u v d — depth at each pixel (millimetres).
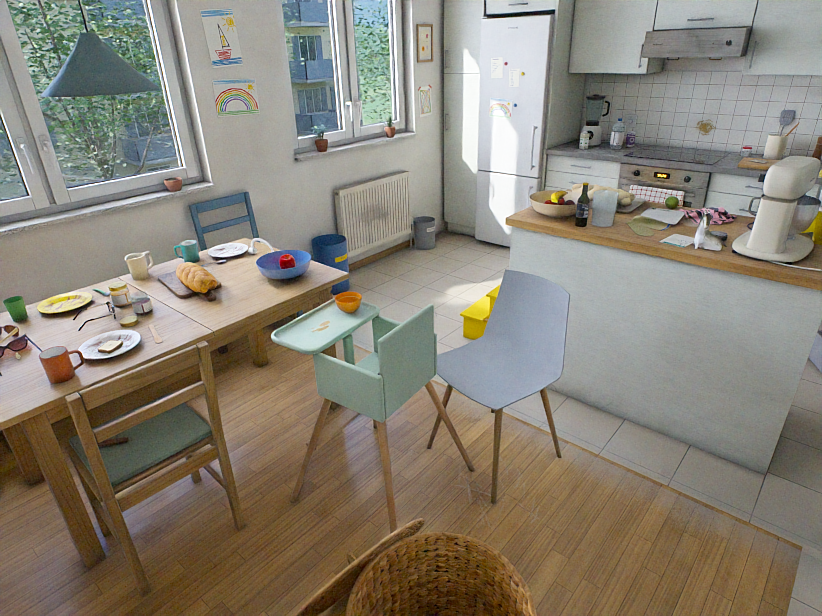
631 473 2282
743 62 3665
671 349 2322
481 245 4882
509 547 1966
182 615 1766
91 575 1911
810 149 3590
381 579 1580
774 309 2001
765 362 2089
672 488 2199
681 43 3449
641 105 4179
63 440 2584
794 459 2329
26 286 2671
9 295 2626
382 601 1624
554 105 4106
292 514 2134
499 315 2378
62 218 2680
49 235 2687
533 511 2113
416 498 2191
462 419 2641
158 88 1891
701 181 3558
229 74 3173
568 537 1998
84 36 1763
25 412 1569
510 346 2351
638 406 2530
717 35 3309
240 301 2210
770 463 2311
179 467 1791
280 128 3541
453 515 2107
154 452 1795
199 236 3229
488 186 4618
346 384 1849
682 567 1872
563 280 2552
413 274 4315
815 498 2132
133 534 2068
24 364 1808
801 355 1997
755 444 2230
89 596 1837
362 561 1480
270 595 1821
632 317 2388
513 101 4182
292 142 3643
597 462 2347
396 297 3933
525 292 2278
